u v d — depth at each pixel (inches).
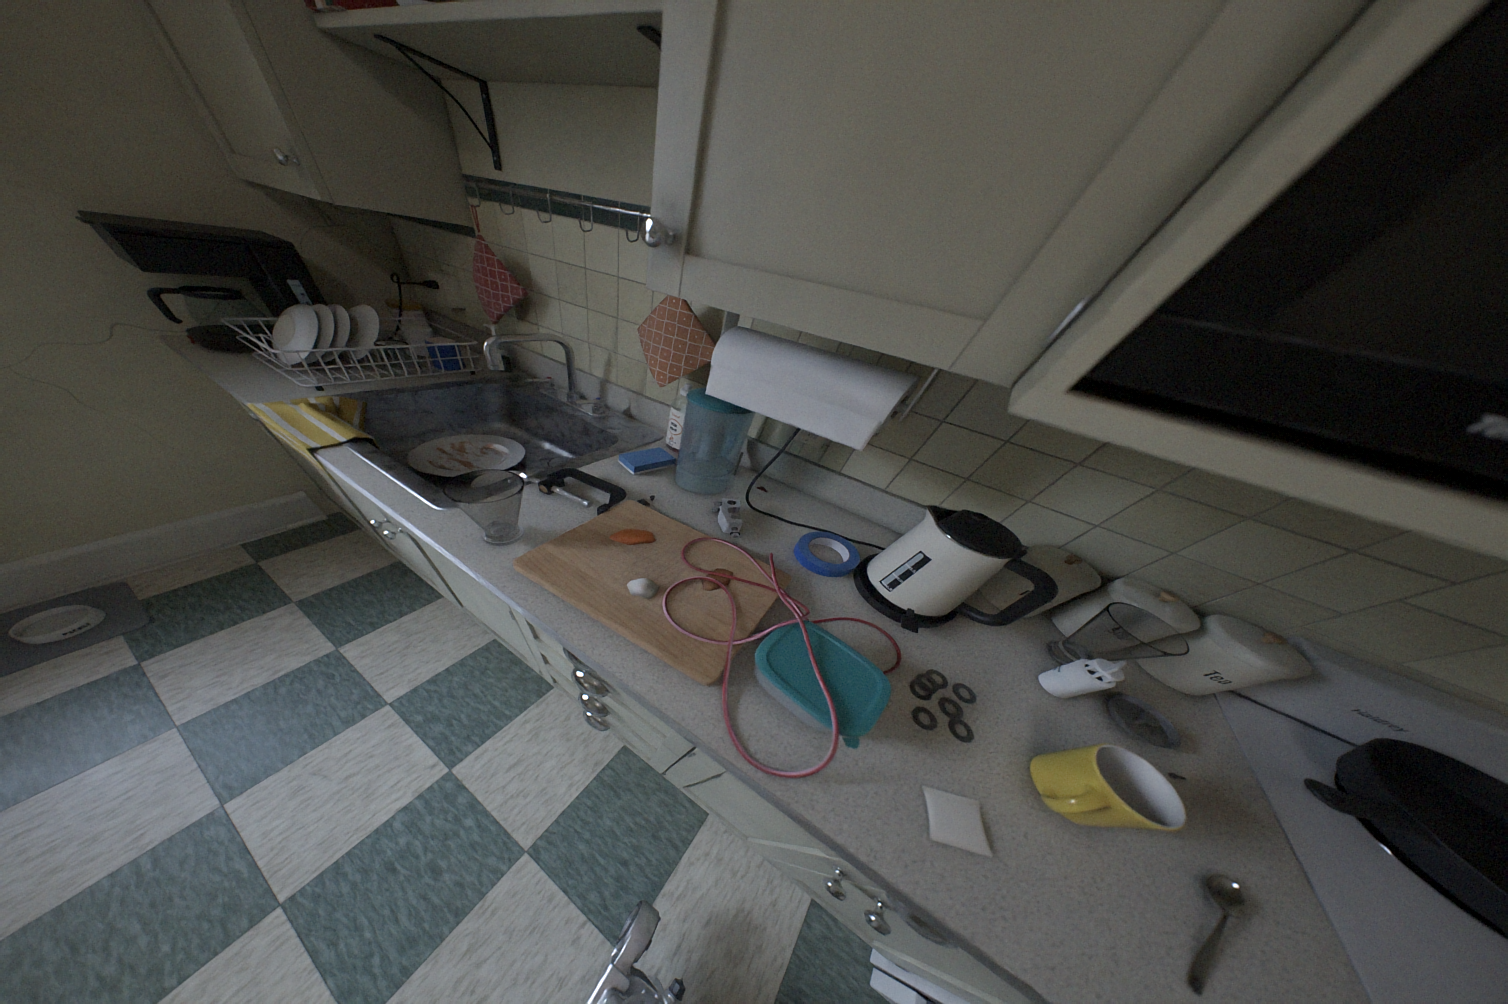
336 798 33.71
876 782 15.56
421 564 41.65
